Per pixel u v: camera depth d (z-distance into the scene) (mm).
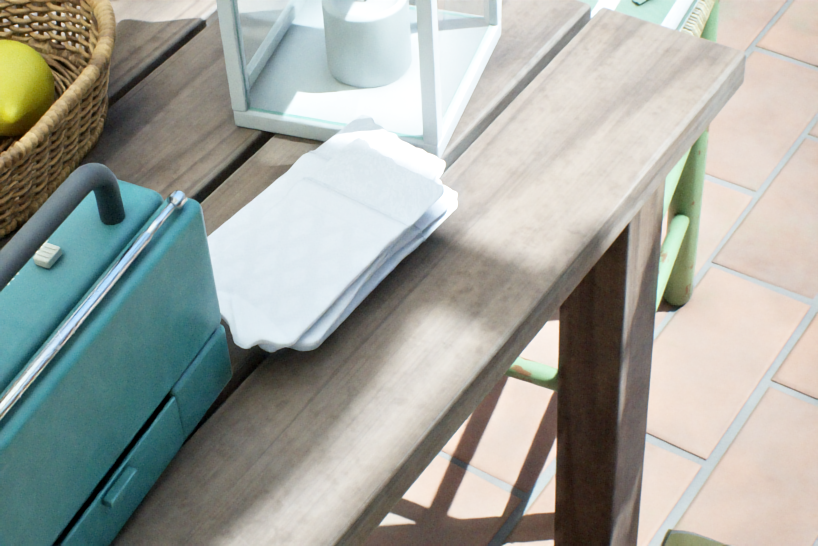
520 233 979
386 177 974
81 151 1063
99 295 770
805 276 1953
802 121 2158
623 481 1325
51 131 1004
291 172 991
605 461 1297
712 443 1782
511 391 1868
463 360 909
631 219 1014
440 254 973
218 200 1030
